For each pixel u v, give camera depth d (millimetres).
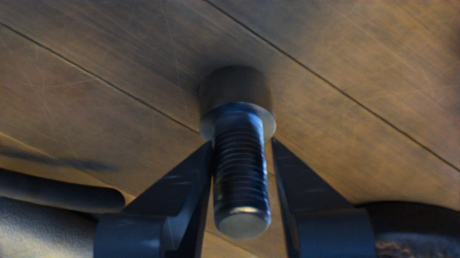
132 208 205
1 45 261
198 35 252
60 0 243
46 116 291
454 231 317
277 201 329
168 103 281
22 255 319
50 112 289
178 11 244
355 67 260
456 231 317
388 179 311
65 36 256
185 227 207
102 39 256
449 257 315
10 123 296
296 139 293
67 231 325
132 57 262
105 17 248
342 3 237
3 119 294
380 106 275
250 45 254
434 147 292
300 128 288
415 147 293
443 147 292
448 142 289
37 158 314
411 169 304
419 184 312
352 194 321
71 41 258
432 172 305
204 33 251
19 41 259
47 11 247
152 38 254
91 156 311
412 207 320
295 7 240
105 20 249
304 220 175
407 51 252
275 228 347
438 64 256
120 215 190
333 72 262
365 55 255
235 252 367
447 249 315
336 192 199
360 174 309
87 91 278
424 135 287
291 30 248
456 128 282
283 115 282
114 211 302
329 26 245
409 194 319
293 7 240
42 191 301
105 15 247
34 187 301
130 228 184
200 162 231
